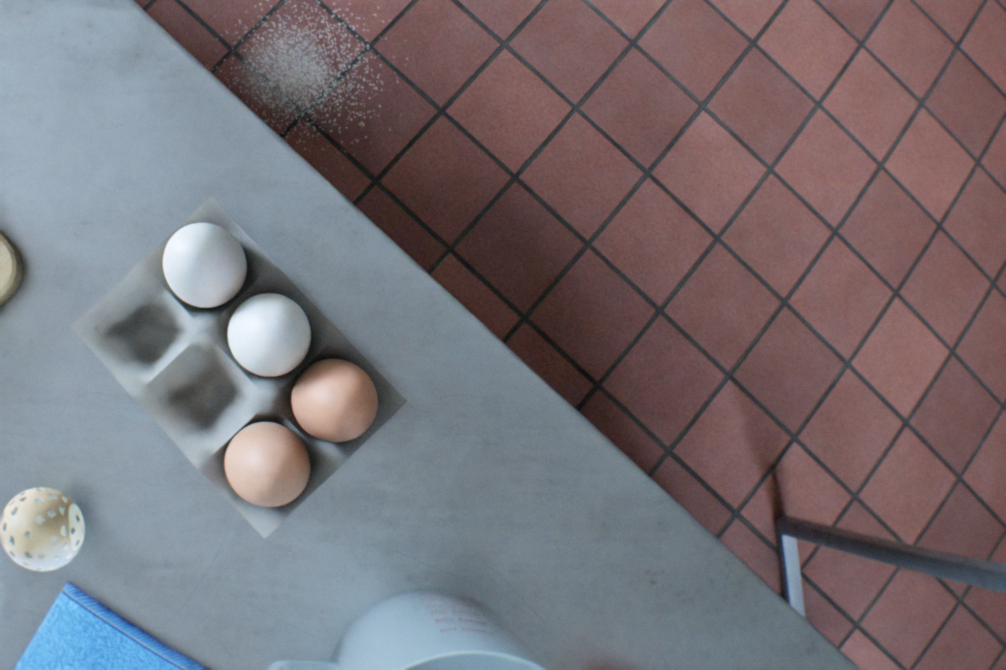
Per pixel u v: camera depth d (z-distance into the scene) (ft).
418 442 1.760
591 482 1.752
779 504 4.585
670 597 1.708
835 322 4.792
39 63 1.891
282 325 1.590
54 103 1.875
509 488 1.747
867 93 5.070
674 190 4.916
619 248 4.843
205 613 1.681
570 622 1.695
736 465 4.624
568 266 4.817
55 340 1.778
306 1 5.070
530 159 4.927
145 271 1.718
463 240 4.829
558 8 5.107
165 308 1.750
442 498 1.740
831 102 5.050
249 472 1.548
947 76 5.114
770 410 4.687
